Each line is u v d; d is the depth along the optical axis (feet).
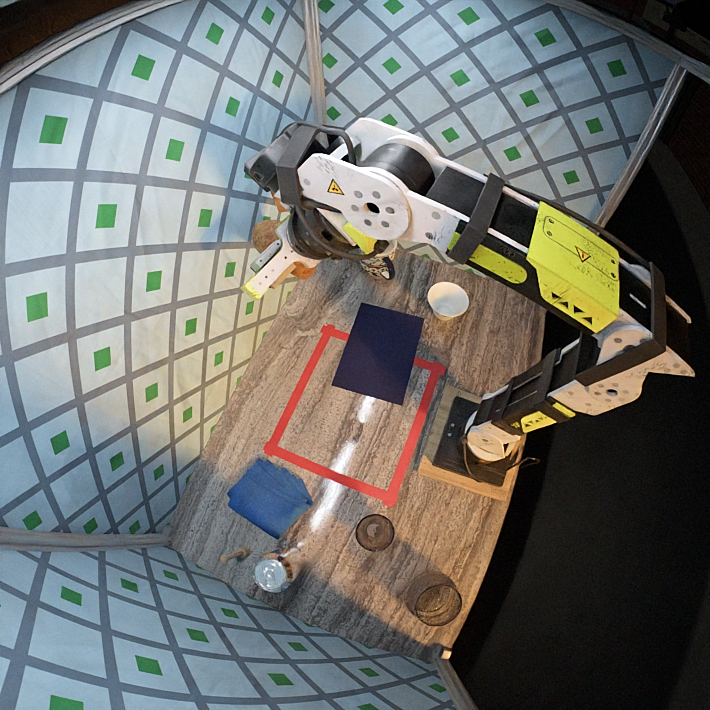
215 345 1.795
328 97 1.668
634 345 0.578
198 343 1.633
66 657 0.364
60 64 0.386
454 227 0.642
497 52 1.067
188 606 1.105
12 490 0.648
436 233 0.682
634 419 4.646
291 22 1.100
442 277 2.561
